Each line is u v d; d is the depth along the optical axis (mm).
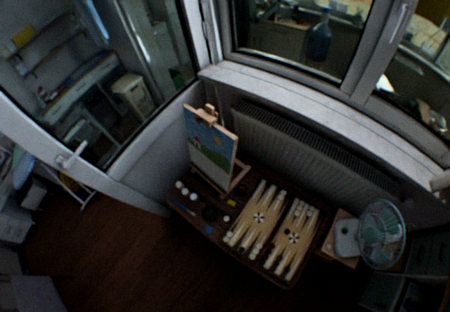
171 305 902
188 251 1138
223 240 761
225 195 833
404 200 504
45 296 506
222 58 847
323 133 724
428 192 352
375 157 476
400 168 421
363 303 664
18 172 661
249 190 902
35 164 1239
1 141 842
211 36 722
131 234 1225
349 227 673
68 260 1051
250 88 693
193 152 851
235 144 556
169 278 1024
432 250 408
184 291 966
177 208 883
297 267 652
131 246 1167
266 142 891
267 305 867
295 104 620
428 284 357
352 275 866
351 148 662
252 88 692
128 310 852
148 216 1309
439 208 406
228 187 789
